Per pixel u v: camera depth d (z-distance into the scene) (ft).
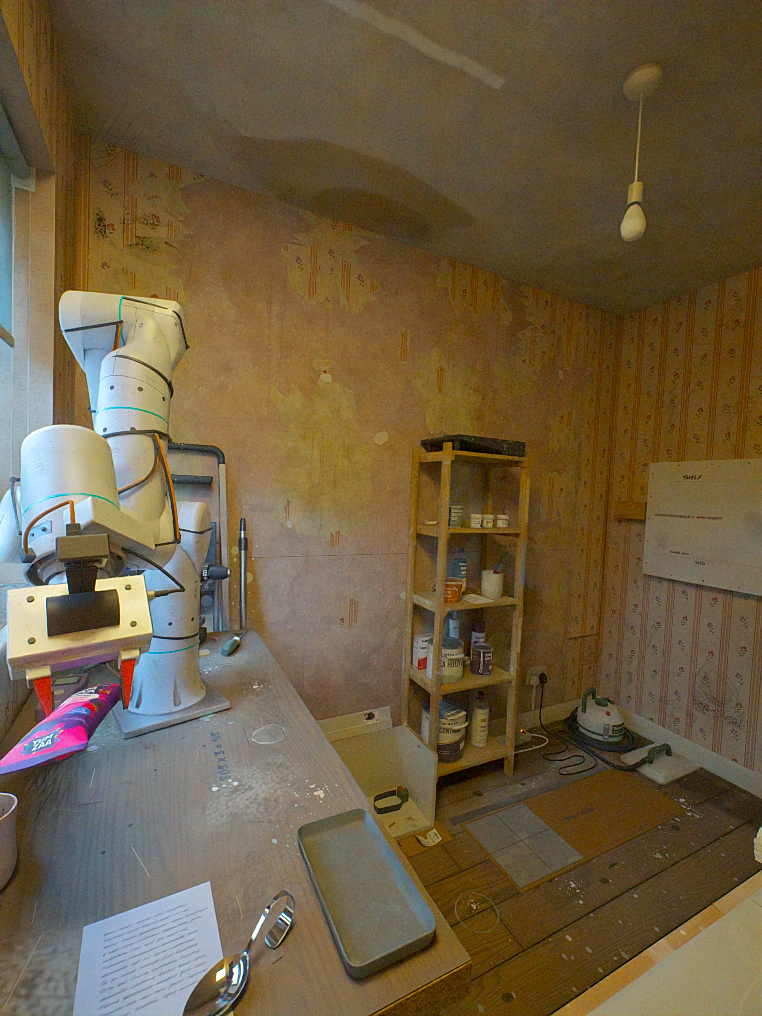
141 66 3.887
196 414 5.332
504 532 6.375
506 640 7.797
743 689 6.730
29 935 1.527
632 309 8.325
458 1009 3.644
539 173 4.953
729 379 6.978
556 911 4.549
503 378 7.425
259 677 3.673
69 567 1.403
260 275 5.572
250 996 1.374
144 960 1.460
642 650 8.135
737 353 6.888
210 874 1.798
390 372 6.470
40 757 1.030
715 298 7.177
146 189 4.963
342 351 6.119
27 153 3.498
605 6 3.254
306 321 5.869
